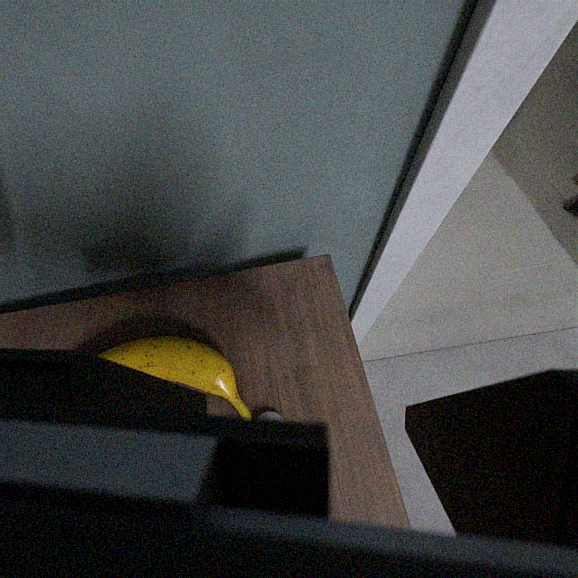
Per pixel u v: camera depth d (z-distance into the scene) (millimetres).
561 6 137
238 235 282
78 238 255
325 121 188
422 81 173
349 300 479
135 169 200
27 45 134
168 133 181
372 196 259
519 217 1222
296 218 271
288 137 195
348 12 139
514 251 1151
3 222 227
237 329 250
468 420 77
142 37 137
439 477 94
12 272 285
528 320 1020
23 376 58
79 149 182
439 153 207
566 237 1151
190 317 262
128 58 143
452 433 85
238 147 196
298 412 213
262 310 256
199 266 323
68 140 176
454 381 959
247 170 214
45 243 255
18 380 57
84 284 323
